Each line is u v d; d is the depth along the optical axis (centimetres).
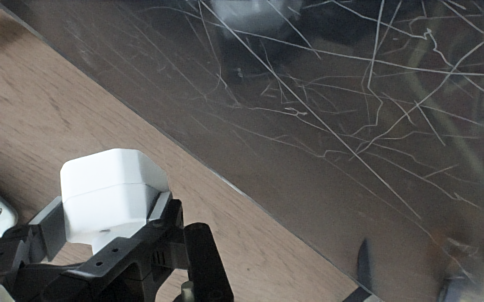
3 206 29.3
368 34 9.3
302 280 47.3
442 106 10.1
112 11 16.5
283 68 12.9
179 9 13.3
